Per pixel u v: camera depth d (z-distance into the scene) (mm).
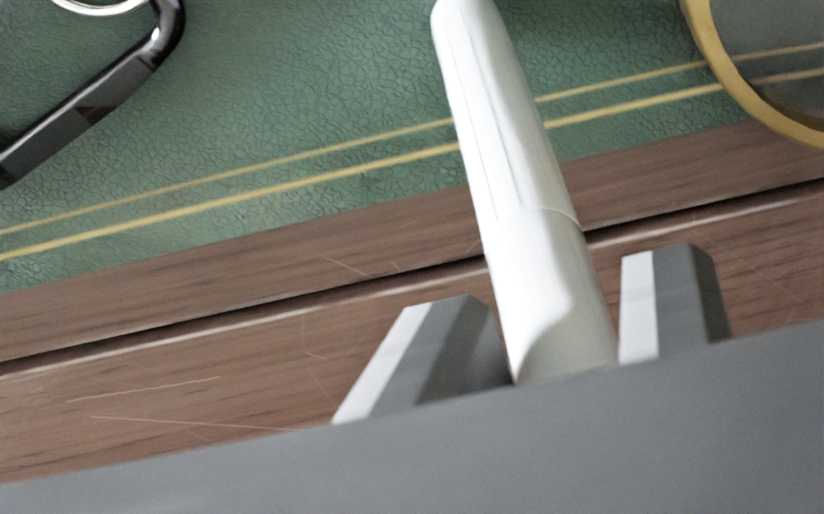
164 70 218
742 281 239
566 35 208
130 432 277
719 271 238
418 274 248
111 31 213
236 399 268
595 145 222
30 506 66
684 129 218
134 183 234
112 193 236
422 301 248
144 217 239
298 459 59
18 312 257
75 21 213
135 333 264
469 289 245
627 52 209
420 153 225
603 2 203
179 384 266
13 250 246
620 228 238
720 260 236
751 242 233
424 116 221
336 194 233
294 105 221
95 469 67
